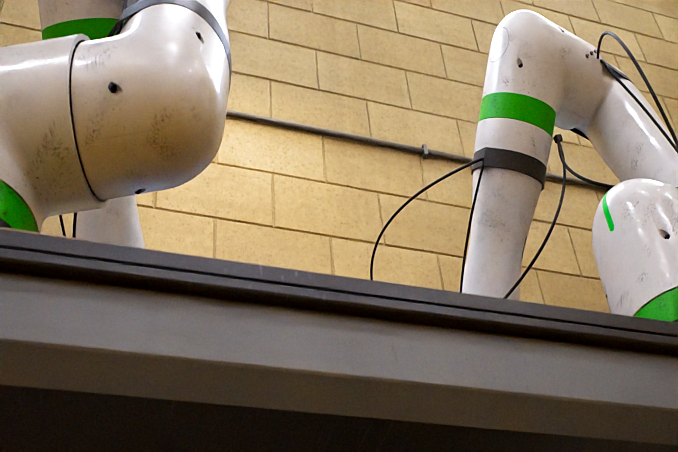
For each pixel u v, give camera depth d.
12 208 0.650
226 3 0.928
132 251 0.548
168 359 0.524
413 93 3.490
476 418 0.610
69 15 1.022
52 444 0.675
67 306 0.522
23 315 0.510
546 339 0.631
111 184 0.704
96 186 0.704
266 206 2.856
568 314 0.637
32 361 0.513
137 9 0.761
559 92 1.217
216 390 0.553
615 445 0.763
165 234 2.650
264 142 3.037
